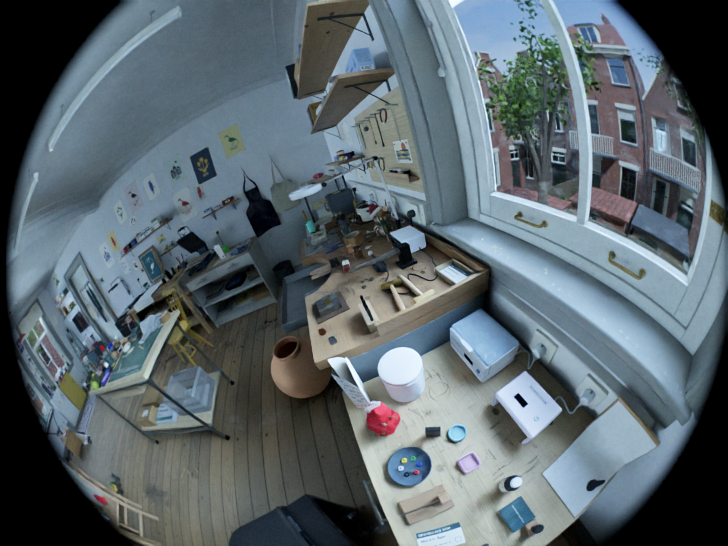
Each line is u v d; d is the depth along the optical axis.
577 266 0.430
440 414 0.497
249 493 0.770
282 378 1.171
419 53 0.516
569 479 0.186
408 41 0.485
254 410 1.377
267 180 2.515
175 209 2.191
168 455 0.908
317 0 0.696
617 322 0.256
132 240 1.937
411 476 0.368
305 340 1.372
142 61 0.415
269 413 1.343
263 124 2.182
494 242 0.653
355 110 1.194
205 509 0.567
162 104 1.117
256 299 2.619
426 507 0.281
